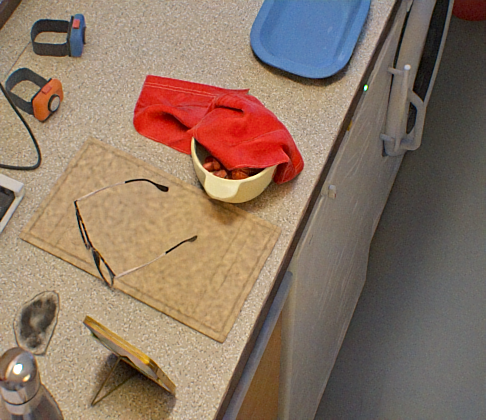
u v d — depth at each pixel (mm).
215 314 1530
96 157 1694
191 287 1556
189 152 1703
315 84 1792
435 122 2991
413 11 2295
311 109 1760
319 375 2299
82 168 1681
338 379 2529
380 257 2729
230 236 1608
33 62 1818
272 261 1588
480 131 2973
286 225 1625
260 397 1829
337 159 1836
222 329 1516
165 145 1715
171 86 1785
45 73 1804
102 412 1446
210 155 1680
